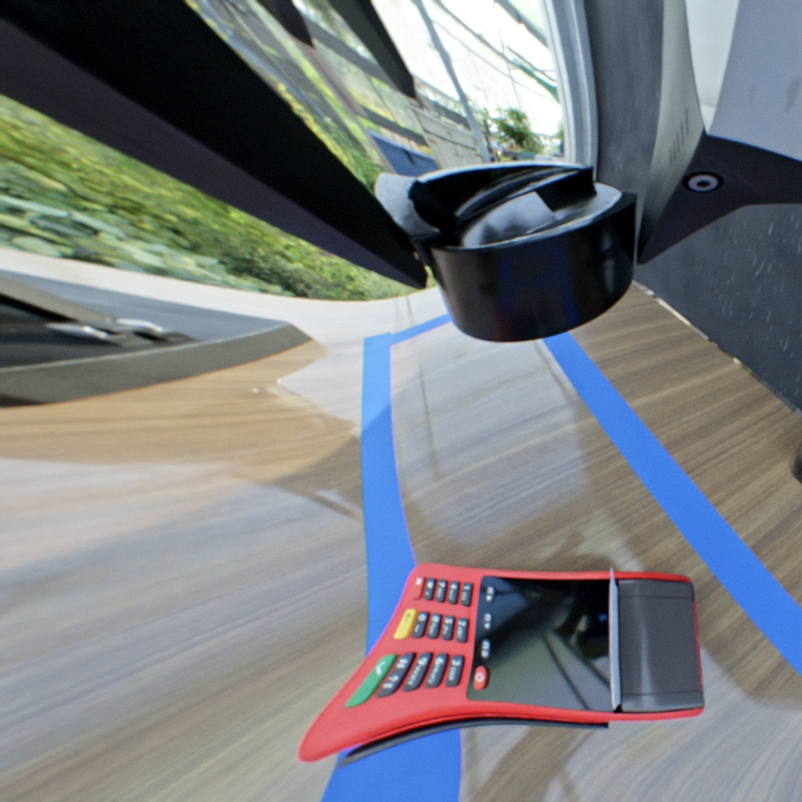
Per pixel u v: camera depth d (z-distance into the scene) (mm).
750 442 282
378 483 187
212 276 1200
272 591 140
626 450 254
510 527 196
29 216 1080
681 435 274
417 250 54
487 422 247
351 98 3414
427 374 270
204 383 220
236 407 209
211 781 112
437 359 287
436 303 362
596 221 63
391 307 345
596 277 78
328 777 110
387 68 66
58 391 198
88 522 158
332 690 121
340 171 53
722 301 339
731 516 232
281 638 130
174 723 119
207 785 112
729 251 300
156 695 123
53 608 140
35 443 182
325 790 109
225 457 183
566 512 212
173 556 149
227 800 110
